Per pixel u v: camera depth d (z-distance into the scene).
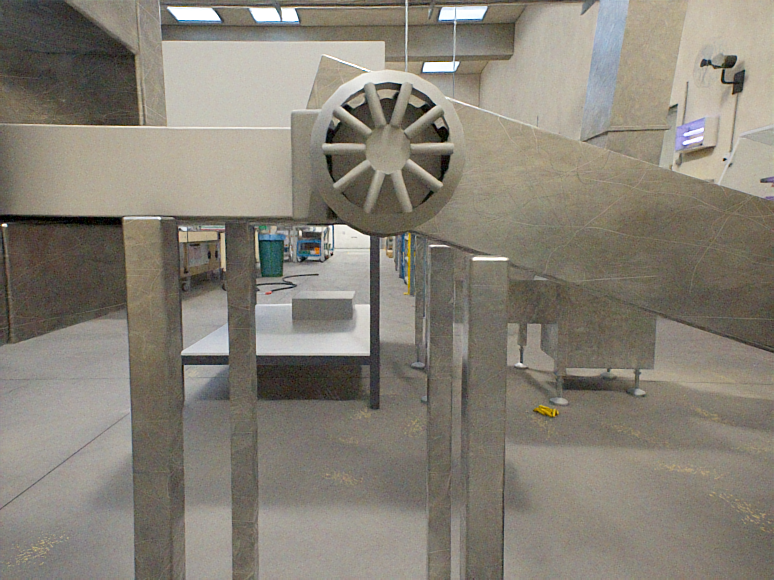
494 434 0.394
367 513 1.327
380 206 0.286
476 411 0.393
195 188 0.411
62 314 0.473
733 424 1.967
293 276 7.777
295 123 0.321
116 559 1.168
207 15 13.164
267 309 3.144
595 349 2.230
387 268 9.376
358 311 3.060
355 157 0.279
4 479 1.551
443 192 0.261
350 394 2.257
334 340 2.268
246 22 13.567
